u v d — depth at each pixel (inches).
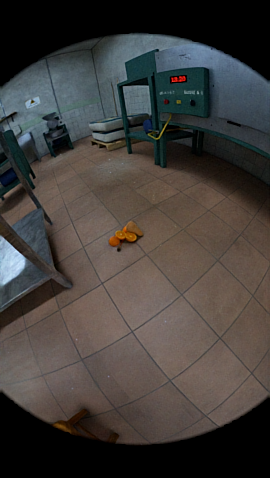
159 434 8.14
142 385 15.89
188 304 24.24
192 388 14.23
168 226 36.28
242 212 36.71
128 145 67.88
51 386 14.66
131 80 34.11
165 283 27.45
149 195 45.10
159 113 38.27
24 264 24.23
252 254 28.05
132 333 22.20
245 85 11.82
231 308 22.04
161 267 29.69
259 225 32.94
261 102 12.15
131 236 33.96
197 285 26.22
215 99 20.83
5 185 57.17
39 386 14.03
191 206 40.05
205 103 22.66
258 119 15.71
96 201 46.59
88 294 27.54
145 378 16.73
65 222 42.21
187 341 20.06
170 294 25.95
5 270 23.70
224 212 37.37
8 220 50.74
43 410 9.88
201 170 53.63
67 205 47.93
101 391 15.20
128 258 31.92
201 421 8.81
